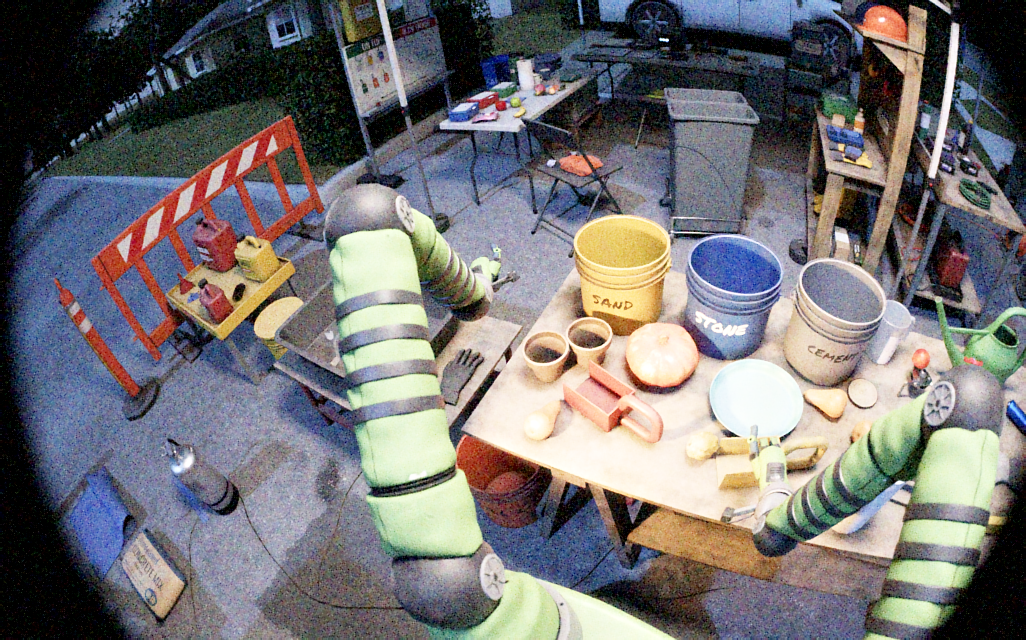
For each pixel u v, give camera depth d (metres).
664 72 3.470
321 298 1.944
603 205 3.084
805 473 0.867
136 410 2.278
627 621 0.517
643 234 1.288
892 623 0.222
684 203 2.654
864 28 1.467
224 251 2.489
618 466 0.977
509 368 1.234
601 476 0.965
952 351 0.869
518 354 1.268
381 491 0.415
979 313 1.704
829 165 1.943
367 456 0.421
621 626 0.512
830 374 0.992
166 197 2.413
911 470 0.343
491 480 1.837
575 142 2.439
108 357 2.096
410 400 0.430
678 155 2.459
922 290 1.908
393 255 0.474
